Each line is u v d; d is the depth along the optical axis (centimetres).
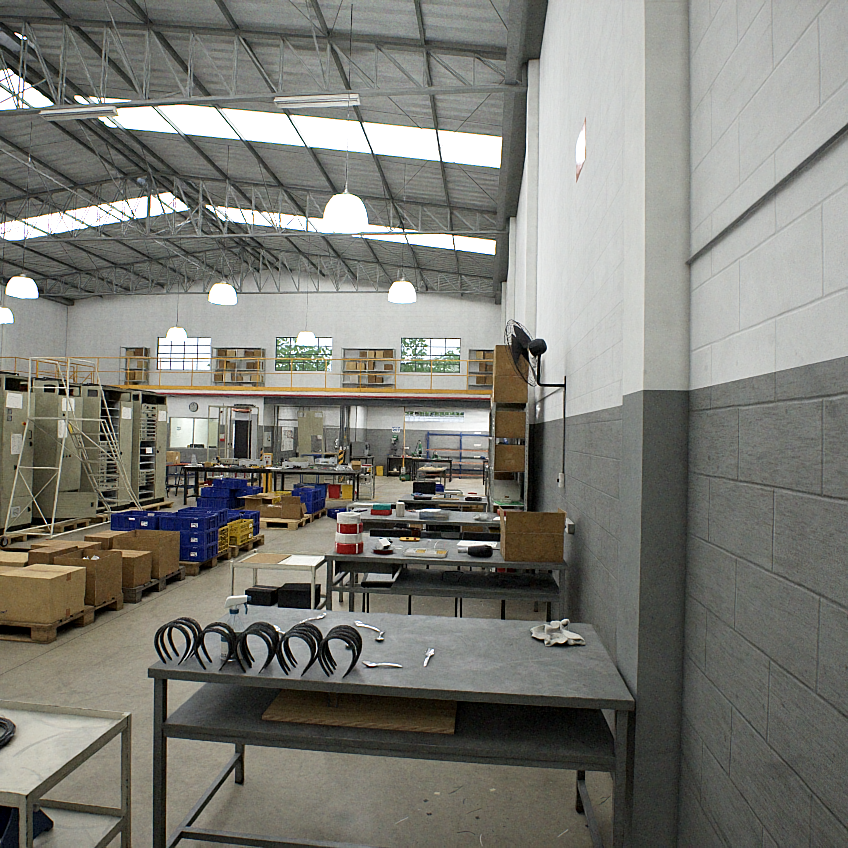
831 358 114.7
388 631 255.0
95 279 2301.4
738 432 157.3
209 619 526.7
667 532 196.4
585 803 247.2
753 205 146.6
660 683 195.6
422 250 1867.7
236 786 278.1
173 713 215.9
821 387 118.0
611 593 306.3
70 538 883.8
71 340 2523.5
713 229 176.9
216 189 1603.5
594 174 378.3
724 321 168.0
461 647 237.6
